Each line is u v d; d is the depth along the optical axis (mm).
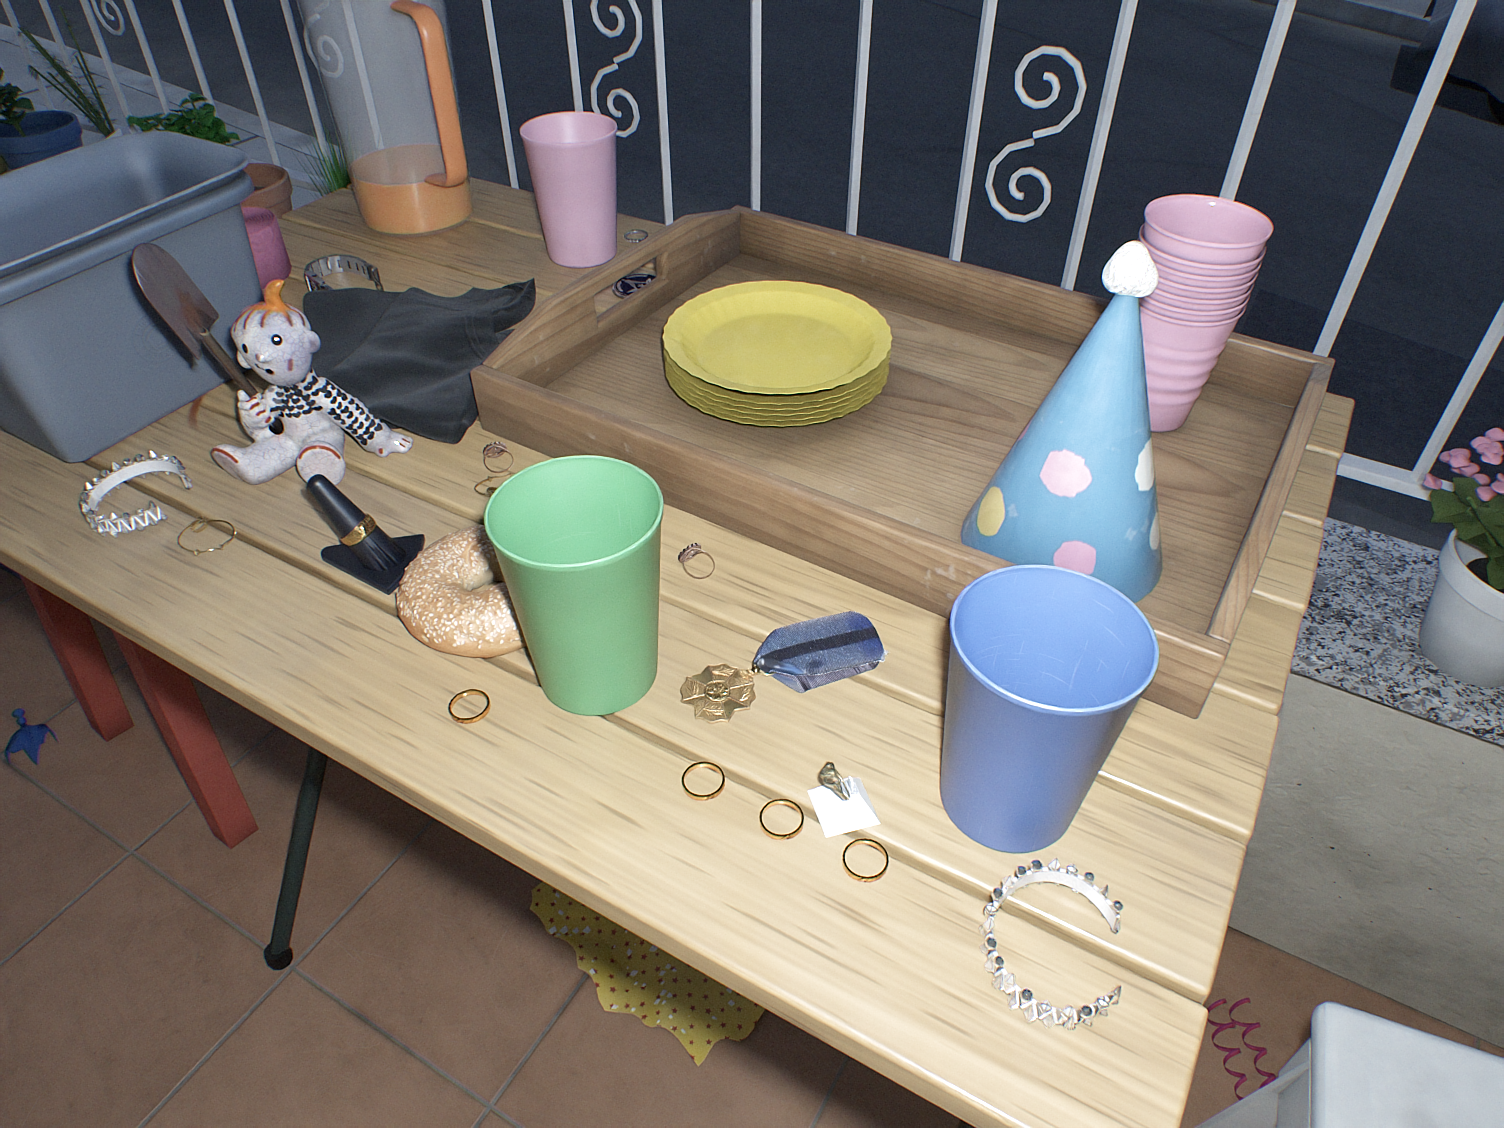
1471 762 894
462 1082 1055
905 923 398
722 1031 1082
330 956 1159
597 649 439
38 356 574
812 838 427
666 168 1108
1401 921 1045
